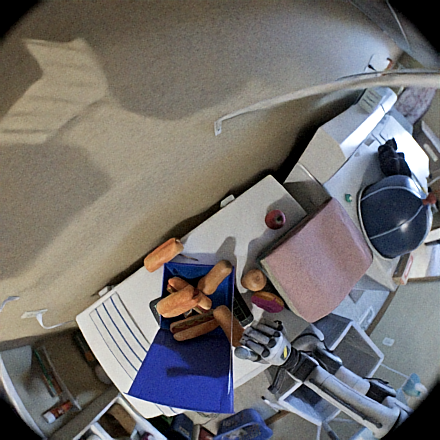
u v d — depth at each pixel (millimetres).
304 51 237
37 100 86
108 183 263
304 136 758
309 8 126
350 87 82
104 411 413
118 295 488
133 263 654
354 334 572
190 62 172
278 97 156
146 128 230
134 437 409
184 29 122
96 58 99
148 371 256
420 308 580
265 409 830
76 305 571
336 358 337
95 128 170
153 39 117
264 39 181
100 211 300
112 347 420
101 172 234
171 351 327
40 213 186
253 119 385
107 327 446
